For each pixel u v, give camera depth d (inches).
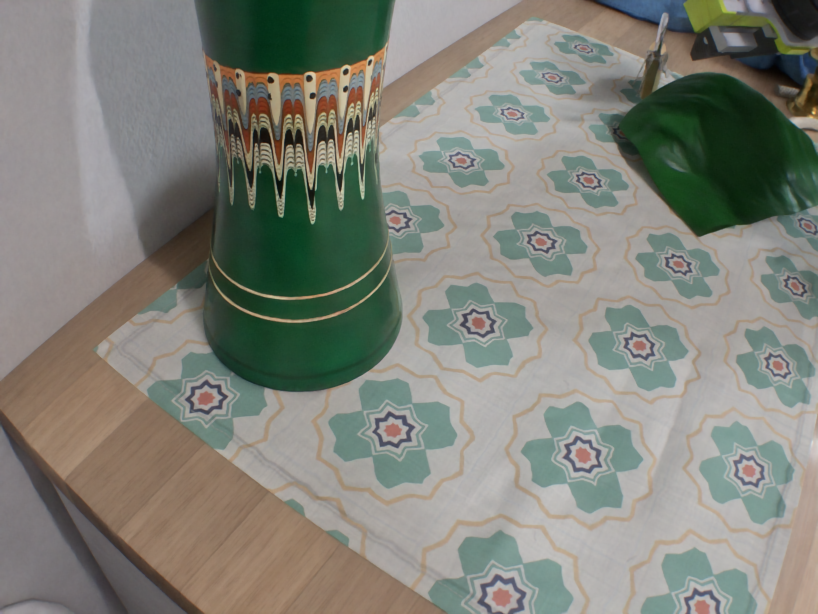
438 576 11.63
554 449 13.61
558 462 13.40
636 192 19.91
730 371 15.31
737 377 15.19
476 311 16.07
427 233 17.84
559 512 12.63
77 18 11.91
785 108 25.68
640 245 18.21
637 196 19.77
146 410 13.53
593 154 21.11
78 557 18.53
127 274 16.15
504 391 14.53
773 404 14.68
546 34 27.25
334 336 13.67
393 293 14.79
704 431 14.08
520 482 13.04
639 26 29.36
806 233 19.49
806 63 27.02
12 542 15.65
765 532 12.35
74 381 13.83
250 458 12.98
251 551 11.70
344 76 10.64
